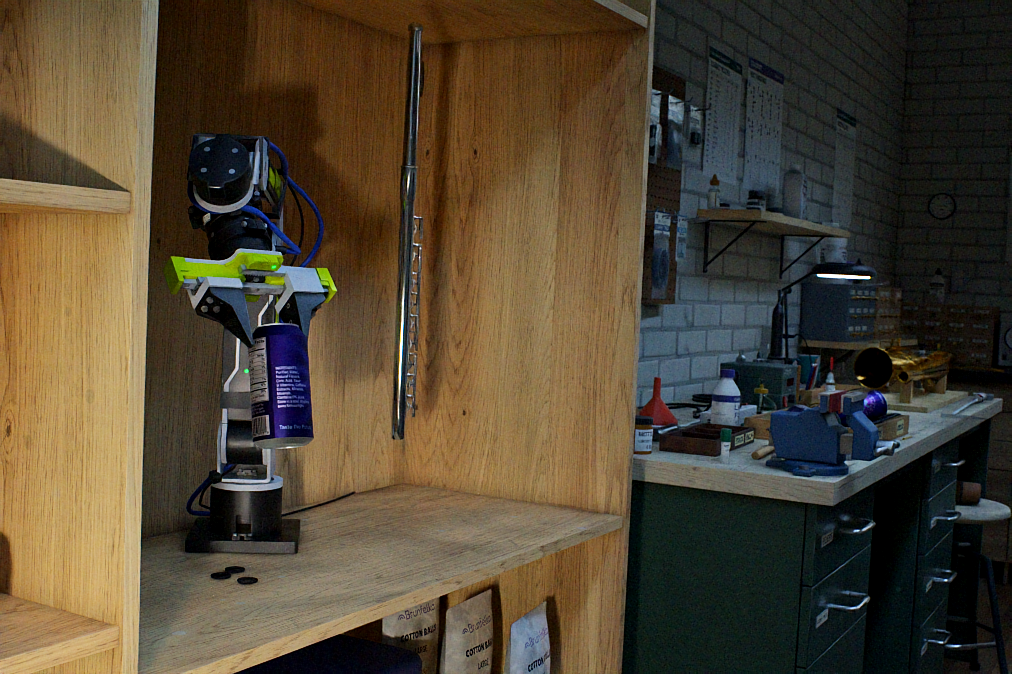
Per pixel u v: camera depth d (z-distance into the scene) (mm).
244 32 1651
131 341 961
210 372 1637
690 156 3201
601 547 1874
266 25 1689
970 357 5206
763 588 1981
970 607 3634
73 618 985
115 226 966
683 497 2051
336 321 1874
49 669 1020
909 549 2860
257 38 1674
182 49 1552
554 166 1904
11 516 1041
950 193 5398
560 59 1895
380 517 1759
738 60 3485
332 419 1881
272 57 1704
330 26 1813
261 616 1224
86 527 991
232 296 1168
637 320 1843
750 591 1993
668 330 3146
